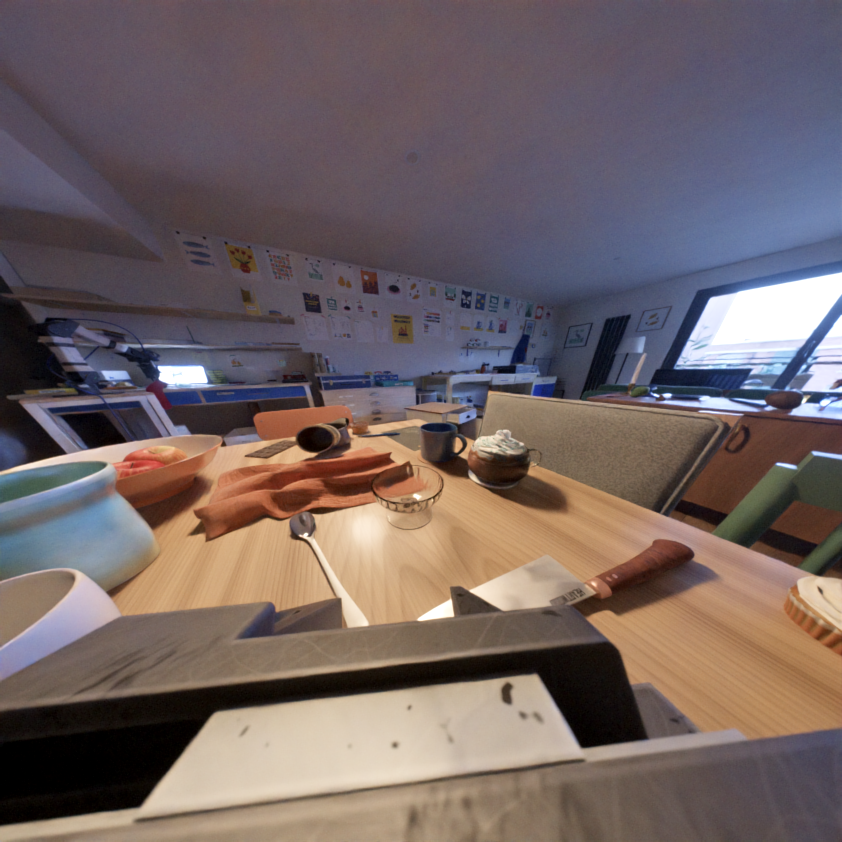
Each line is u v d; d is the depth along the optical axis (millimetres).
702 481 890
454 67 742
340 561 217
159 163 1053
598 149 1035
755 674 132
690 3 622
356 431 657
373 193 1260
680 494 311
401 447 536
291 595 185
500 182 1206
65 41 665
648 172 1165
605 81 788
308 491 312
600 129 948
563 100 841
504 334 3348
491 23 649
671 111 886
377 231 1604
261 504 287
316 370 2110
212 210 1361
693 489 918
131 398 1025
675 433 304
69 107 827
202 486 370
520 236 1706
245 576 204
